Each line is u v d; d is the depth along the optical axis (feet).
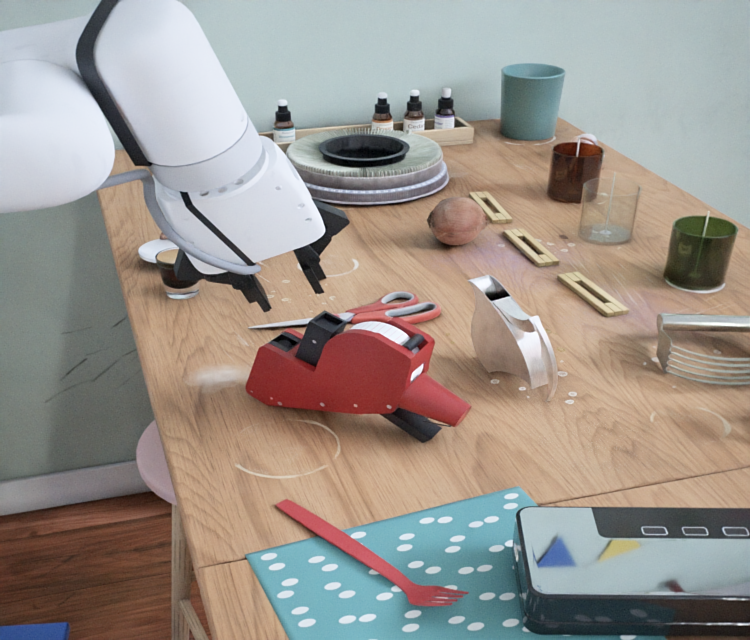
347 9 5.586
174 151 2.110
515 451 3.095
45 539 6.720
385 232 4.604
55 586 6.327
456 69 5.977
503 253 4.402
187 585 5.314
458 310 3.924
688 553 2.462
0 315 6.088
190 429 3.195
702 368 3.397
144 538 6.732
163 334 3.745
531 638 2.417
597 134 6.514
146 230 4.615
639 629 2.395
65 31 1.991
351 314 3.840
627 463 3.043
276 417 3.257
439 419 3.024
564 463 3.042
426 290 4.078
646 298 4.021
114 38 1.909
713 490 2.928
